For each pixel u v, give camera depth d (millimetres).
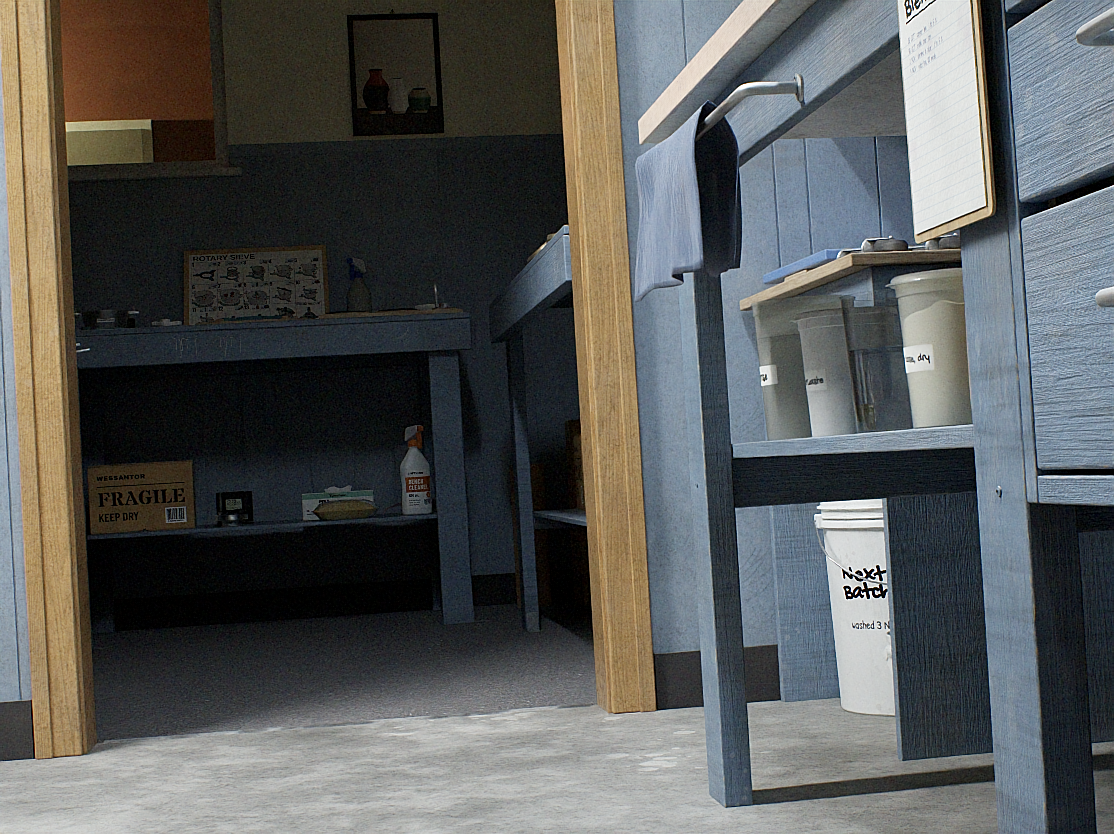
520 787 2328
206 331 4738
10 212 2830
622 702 2949
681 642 2984
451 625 4814
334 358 5362
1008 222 1149
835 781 2236
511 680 3502
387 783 2415
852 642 2781
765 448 1971
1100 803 1999
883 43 1387
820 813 2045
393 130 5436
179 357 4724
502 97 5506
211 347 4738
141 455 5305
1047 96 1073
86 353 4689
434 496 5352
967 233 1220
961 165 1182
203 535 5322
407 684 3536
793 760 2406
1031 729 1153
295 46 5418
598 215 2975
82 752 2823
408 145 5457
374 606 5379
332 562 5375
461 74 5490
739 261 1801
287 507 5362
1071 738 1141
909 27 1266
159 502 4891
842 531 2781
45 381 2833
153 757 2763
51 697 2816
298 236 5401
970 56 1153
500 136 5500
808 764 2369
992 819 1953
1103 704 2394
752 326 3023
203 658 4296
